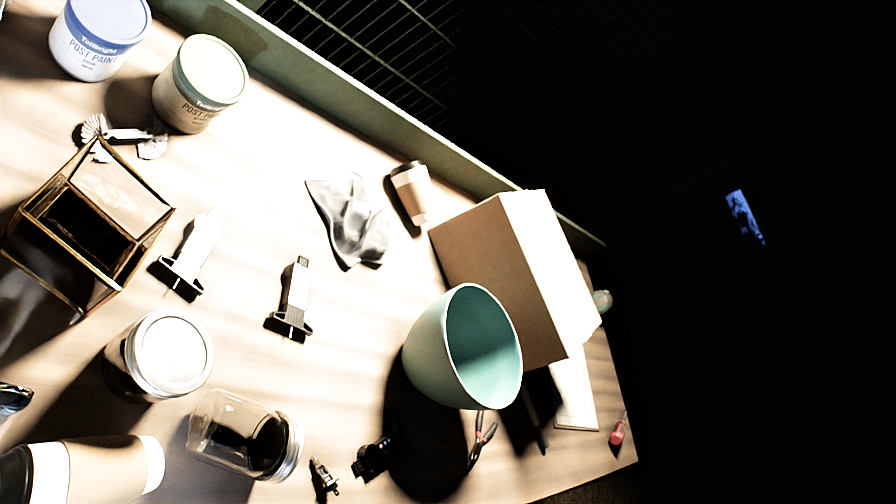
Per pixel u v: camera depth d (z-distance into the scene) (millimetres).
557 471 826
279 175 670
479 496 639
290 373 521
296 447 402
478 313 742
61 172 330
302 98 792
